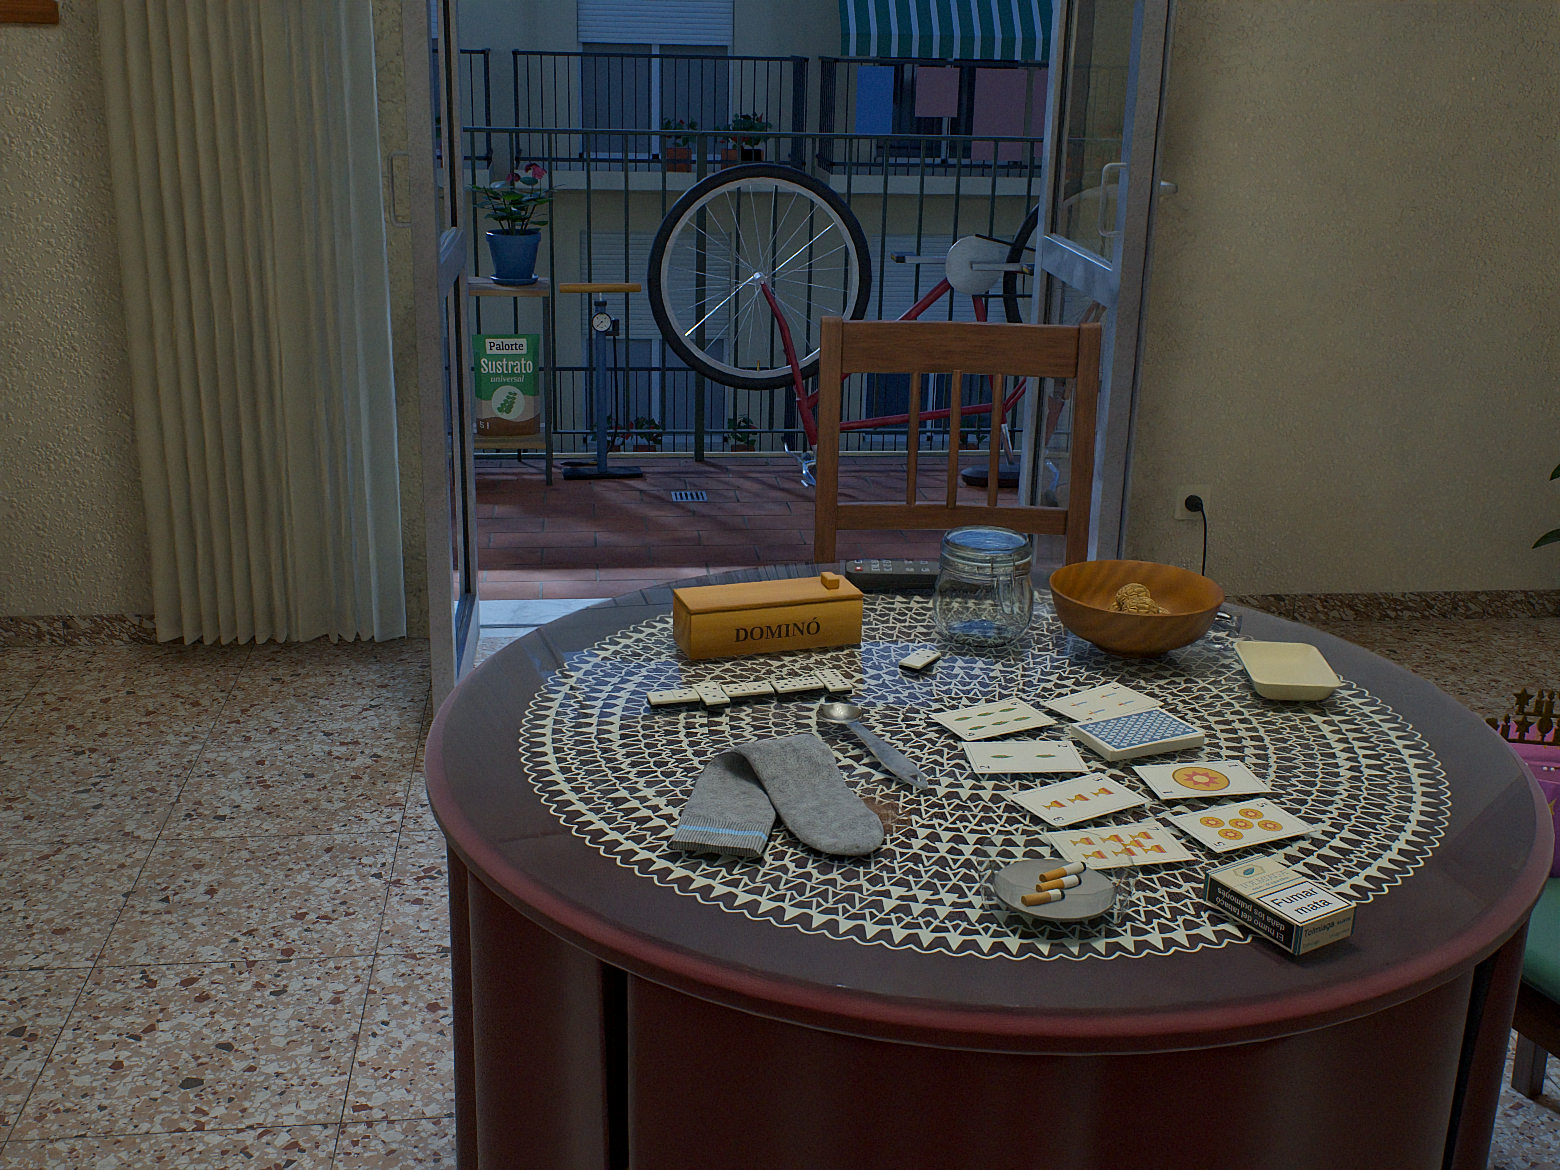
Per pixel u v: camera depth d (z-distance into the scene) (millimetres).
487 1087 1301
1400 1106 1185
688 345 4880
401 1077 2196
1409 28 3583
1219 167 3628
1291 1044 1086
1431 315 3796
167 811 2906
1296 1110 1117
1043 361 2404
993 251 4863
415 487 3633
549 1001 1245
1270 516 3905
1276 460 3862
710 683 1513
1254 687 1534
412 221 2830
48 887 2645
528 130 4917
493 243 4847
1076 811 1301
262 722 3278
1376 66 3600
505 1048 1279
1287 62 3574
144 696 3387
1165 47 2890
